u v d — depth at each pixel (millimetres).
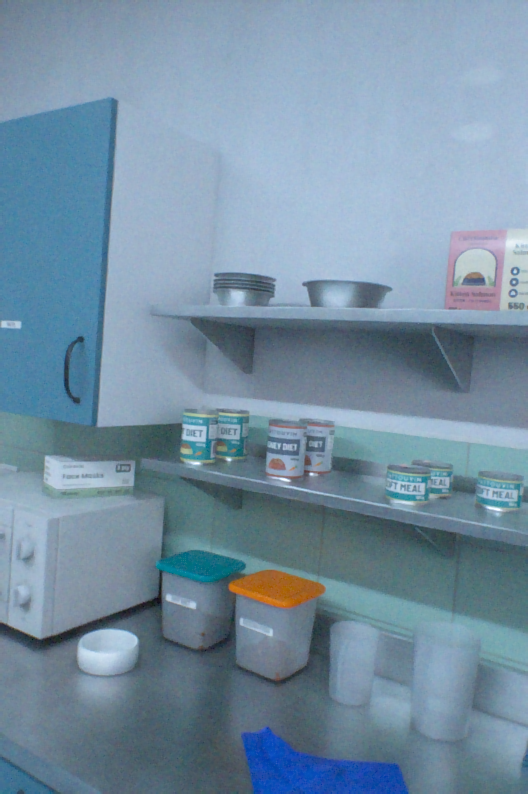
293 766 992
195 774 971
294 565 1476
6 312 1479
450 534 1243
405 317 1051
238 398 1560
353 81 1393
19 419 2012
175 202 1472
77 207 1349
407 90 1328
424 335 1309
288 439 1218
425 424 1308
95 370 1325
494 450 1235
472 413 1257
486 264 1068
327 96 1427
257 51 1528
